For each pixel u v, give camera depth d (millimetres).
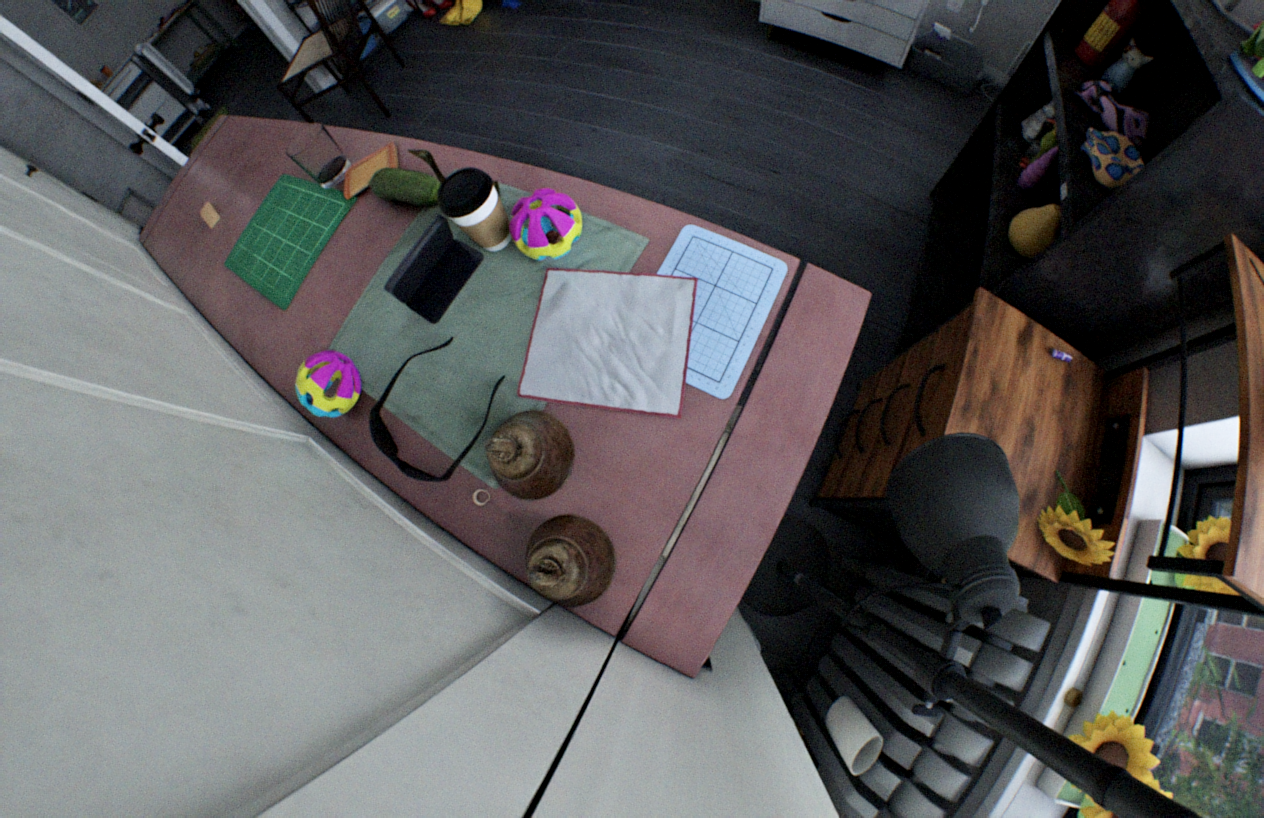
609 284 474
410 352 490
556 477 423
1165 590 265
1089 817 239
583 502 426
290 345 525
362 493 414
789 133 1383
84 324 241
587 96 1539
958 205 1164
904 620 643
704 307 455
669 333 451
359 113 1762
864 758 495
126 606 101
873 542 1056
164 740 71
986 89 1358
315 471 386
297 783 94
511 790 147
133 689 76
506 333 478
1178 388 375
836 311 438
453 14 1813
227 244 617
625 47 1600
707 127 1426
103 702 63
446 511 441
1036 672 456
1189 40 293
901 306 1190
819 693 775
